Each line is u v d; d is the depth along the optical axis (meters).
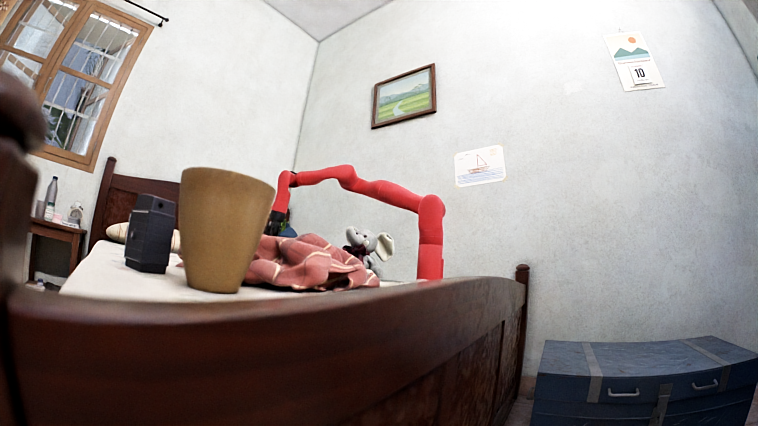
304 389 0.158
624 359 0.546
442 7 1.851
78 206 1.084
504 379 0.796
